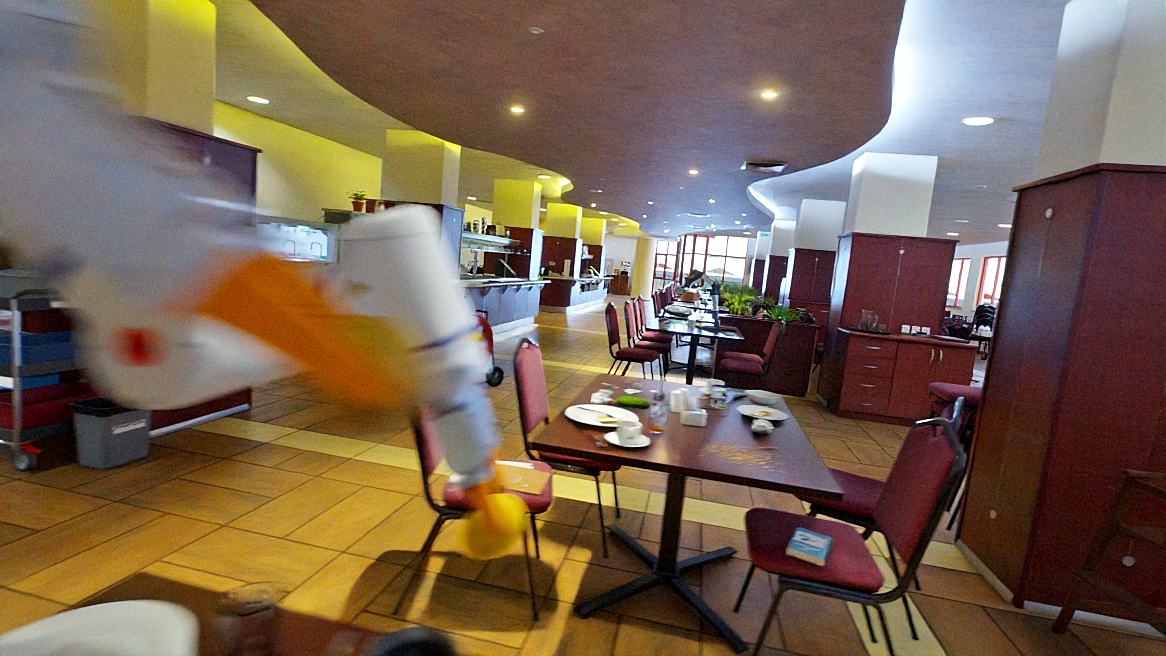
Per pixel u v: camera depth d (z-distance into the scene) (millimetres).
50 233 179
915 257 5695
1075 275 2264
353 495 2864
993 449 2725
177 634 643
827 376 6185
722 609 2188
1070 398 2290
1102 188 2193
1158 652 2178
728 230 17313
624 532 2656
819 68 3140
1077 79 2442
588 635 1960
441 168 6772
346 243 518
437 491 3005
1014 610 2378
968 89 3764
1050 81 3500
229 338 411
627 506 3044
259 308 201
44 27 193
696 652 1926
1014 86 3636
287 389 4701
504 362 6790
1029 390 2492
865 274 5810
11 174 173
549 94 4127
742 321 6435
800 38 2778
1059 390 2289
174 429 3517
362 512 2693
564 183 10247
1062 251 2377
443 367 550
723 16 2620
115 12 3187
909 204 5722
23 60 171
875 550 2805
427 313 536
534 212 10506
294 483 2937
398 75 4014
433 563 2316
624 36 2956
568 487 3223
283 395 4515
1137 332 2219
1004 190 7049
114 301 389
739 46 2944
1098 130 2268
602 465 2465
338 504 2751
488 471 589
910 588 2476
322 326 213
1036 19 2757
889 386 5419
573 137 5484
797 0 2406
